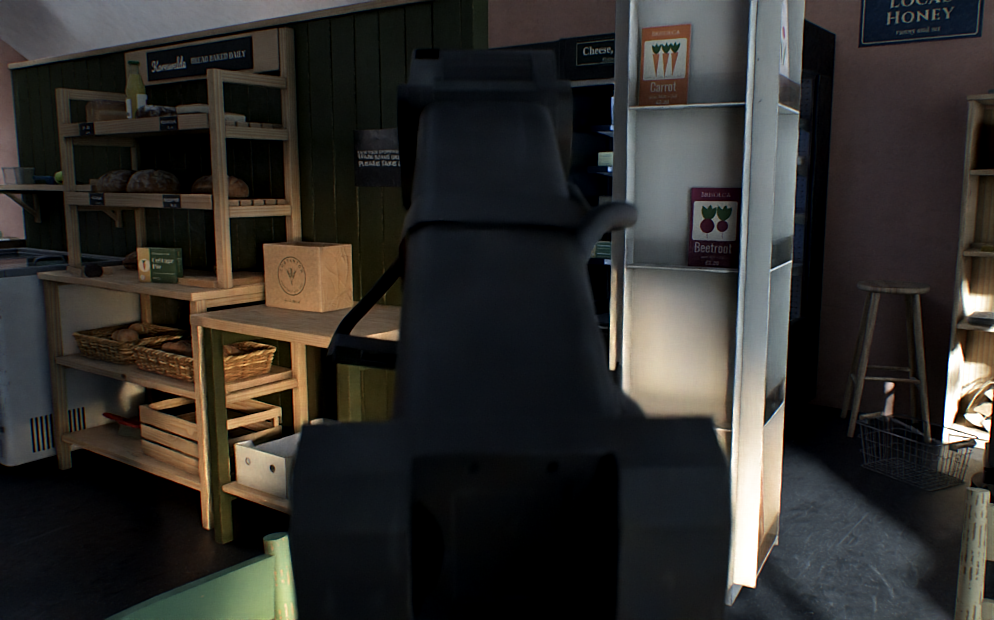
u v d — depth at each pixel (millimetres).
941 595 2541
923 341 4326
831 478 3538
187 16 7356
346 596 161
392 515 158
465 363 194
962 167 4127
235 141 3383
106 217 4072
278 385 3217
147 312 3885
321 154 3124
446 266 228
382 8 2854
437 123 306
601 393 188
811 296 4450
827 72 4332
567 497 175
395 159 2901
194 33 3469
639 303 1366
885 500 3295
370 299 486
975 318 3928
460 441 167
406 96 356
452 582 187
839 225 4502
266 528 3027
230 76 2929
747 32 1232
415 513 185
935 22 4115
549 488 171
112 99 3671
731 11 1239
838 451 3890
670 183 1316
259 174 3319
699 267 1292
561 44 4523
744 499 1326
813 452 3876
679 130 1298
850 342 4541
